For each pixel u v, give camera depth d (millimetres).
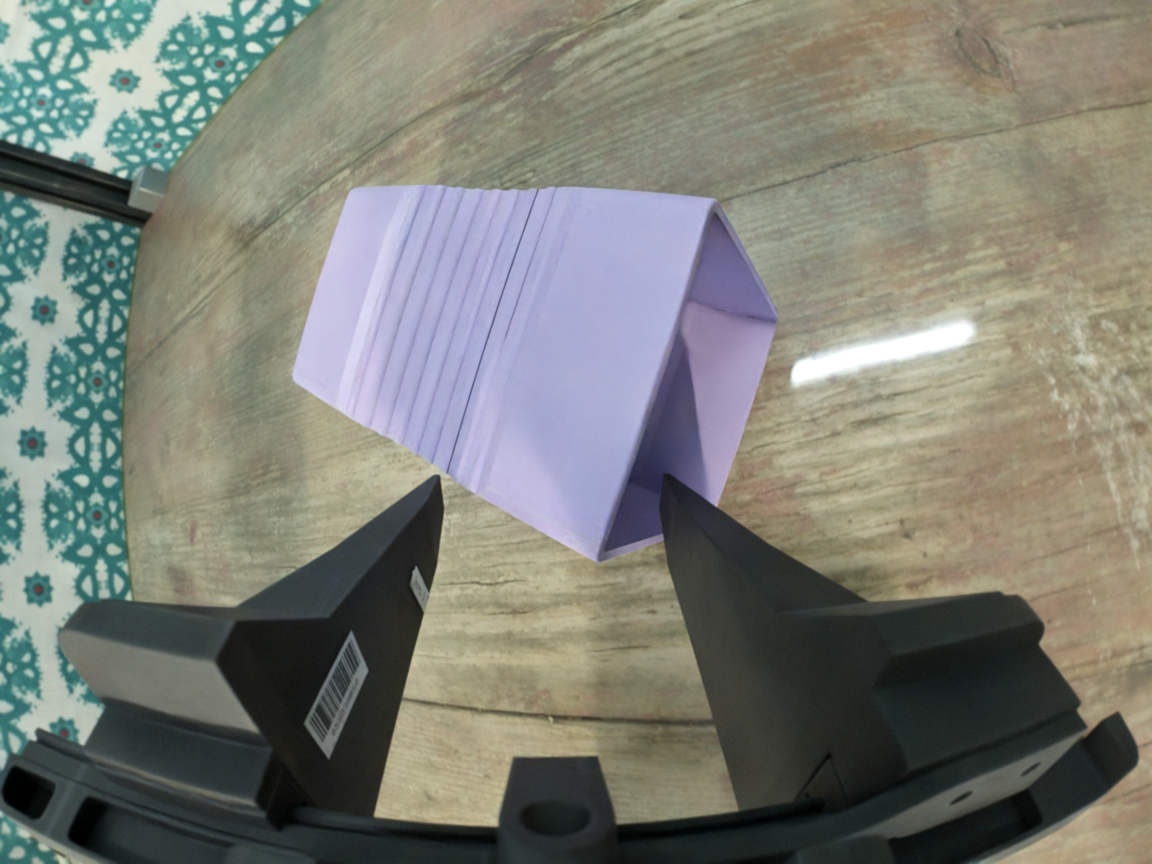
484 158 227
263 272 315
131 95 349
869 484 146
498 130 225
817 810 54
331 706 67
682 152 181
